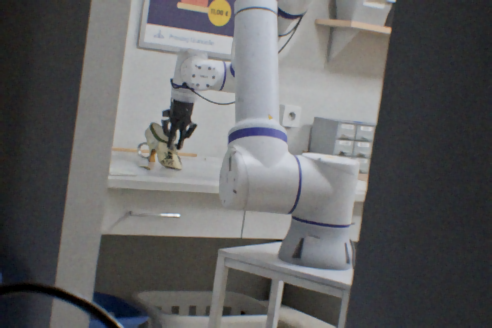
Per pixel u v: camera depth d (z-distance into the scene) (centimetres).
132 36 392.7
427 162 145.1
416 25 148.5
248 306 389.7
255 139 266.5
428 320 143.0
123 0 238.8
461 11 141.6
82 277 244.4
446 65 143.2
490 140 135.9
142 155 378.7
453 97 141.8
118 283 406.5
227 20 414.0
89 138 239.6
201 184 323.0
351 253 276.3
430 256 143.5
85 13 236.6
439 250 142.2
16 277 259.4
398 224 149.0
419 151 146.5
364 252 154.6
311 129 447.4
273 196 264.8
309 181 267.1
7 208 266.8
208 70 334.8
